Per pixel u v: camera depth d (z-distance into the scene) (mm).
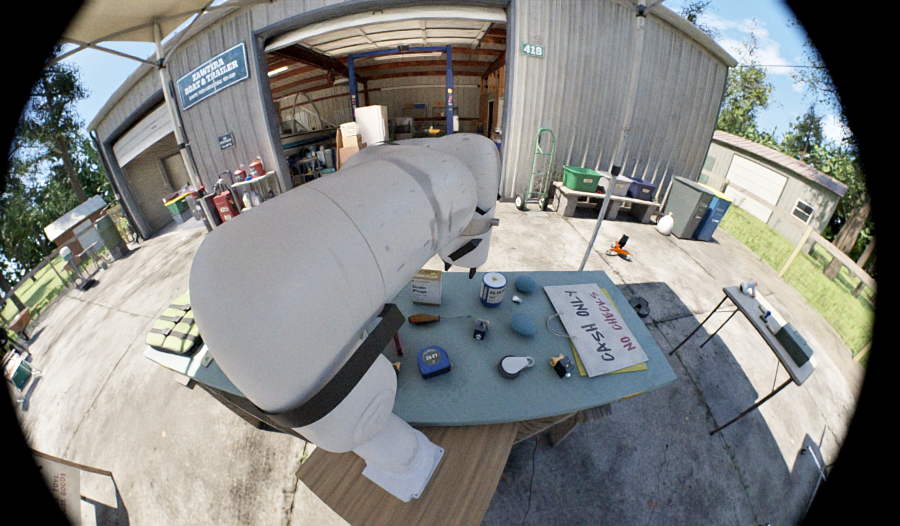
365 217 87
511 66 2245
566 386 480
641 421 907
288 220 67
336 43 3219
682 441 719
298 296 62
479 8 2020
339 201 82
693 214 2362
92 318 1313
